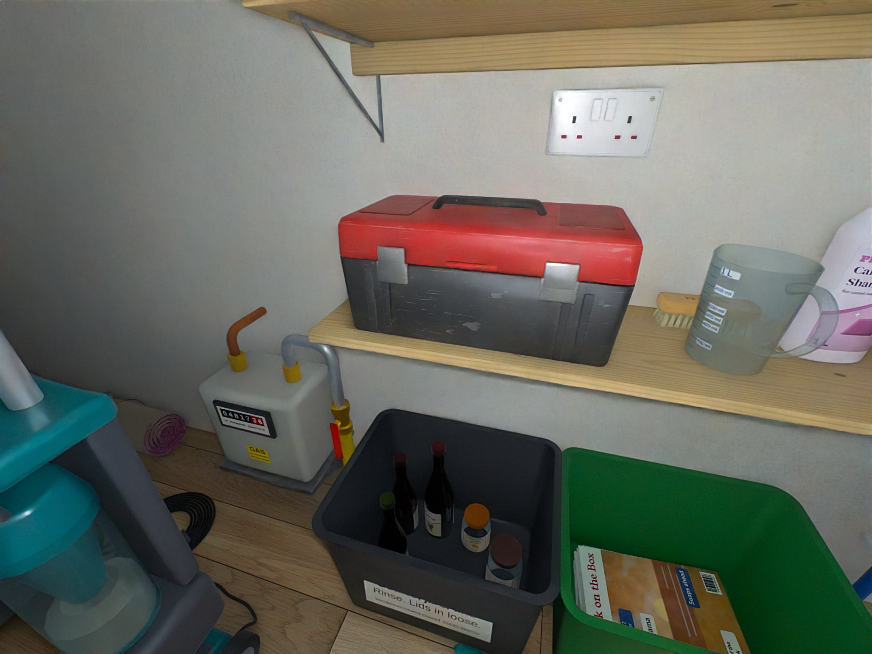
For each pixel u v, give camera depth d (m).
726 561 0.868
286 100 0.694
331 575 0.909
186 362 1.170
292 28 0.634
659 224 0.615
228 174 0.805
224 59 0.691
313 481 0.935
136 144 0.836
